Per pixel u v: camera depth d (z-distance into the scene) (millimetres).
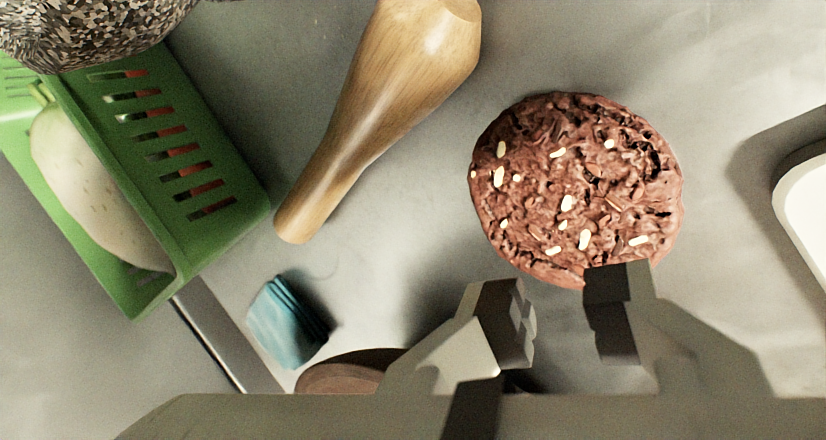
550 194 167
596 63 146
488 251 213
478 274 225
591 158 152
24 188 460
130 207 343
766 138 129
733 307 157
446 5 136
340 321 335
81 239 389
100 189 335
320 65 221
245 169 301
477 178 187
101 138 236
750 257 146
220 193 280
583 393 220
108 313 467
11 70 341
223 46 261
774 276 144
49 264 450
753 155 132
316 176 217
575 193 160
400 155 218
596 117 146
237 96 276
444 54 140
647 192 146
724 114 132
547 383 232
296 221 251
